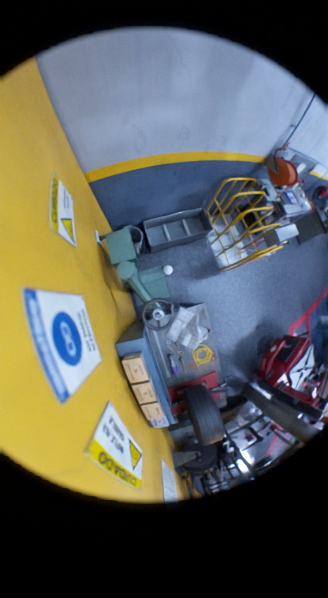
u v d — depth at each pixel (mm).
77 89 329
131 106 549
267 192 1429
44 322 257
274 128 651
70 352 306
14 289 202
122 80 353
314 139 522
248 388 1630
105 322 679
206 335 1163
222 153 1067
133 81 372
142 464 204
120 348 677
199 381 1094
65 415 164
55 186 455
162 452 433
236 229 2336
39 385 160
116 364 593
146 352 673
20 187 249
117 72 291
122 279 879
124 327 1041
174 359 1170
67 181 606
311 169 1084
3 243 191
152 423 529
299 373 1102
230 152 1053
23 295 220
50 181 422
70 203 601
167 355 1179
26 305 219
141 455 253
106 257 1174
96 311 613
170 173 1263
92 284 673
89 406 255
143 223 1992
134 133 764
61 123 506
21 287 223
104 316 696
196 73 314
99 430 211
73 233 577
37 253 307
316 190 1597
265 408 980
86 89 350
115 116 596
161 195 1582
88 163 901
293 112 347
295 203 1515
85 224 803
